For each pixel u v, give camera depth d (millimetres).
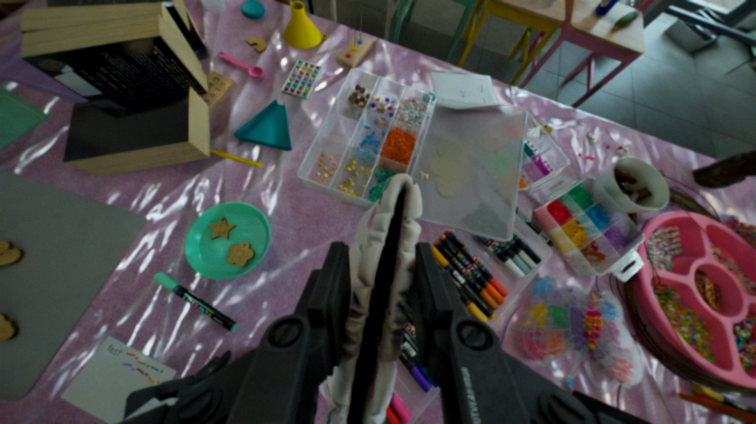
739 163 460
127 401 227
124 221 353
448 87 524
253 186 397
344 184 409
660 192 438
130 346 306
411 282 90
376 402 81
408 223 95
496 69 1668
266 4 544
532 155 479
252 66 480
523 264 391
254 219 376
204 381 56
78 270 326
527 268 390
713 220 450
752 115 1837
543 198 457
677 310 393
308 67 489
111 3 373
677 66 1935
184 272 342
